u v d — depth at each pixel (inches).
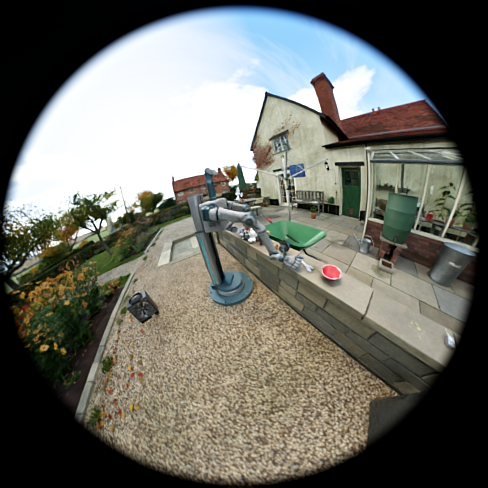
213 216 29.79
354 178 163.54
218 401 13.12
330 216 142.11
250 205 261.92
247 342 29.99
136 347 24.66
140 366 18.39
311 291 28.18
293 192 307.33
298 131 128.03
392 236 33.40
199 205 34.21
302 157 153.17
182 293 55.13
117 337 25.92
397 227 29.09
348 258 57.72
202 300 49.89
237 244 68.68
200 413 9.79
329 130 102.22
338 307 20.06
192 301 49.69
